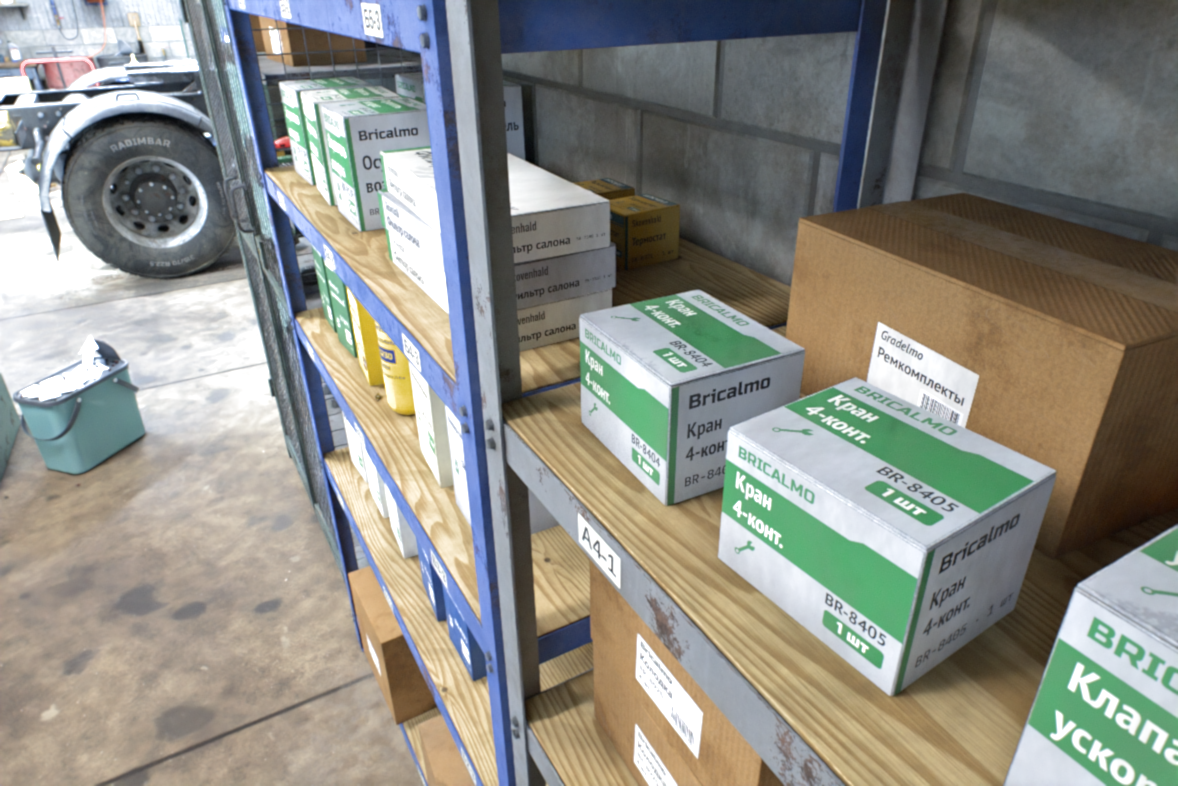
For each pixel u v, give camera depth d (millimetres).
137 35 10401
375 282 1076
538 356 864
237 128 2145
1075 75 685
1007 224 669
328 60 1897
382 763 2013
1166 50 622
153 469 3223
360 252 1193
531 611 871
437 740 1586
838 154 944
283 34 1856
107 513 2963
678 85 1175
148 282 5186
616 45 689
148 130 4811
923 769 393
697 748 674
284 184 1582
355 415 1437
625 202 1126
